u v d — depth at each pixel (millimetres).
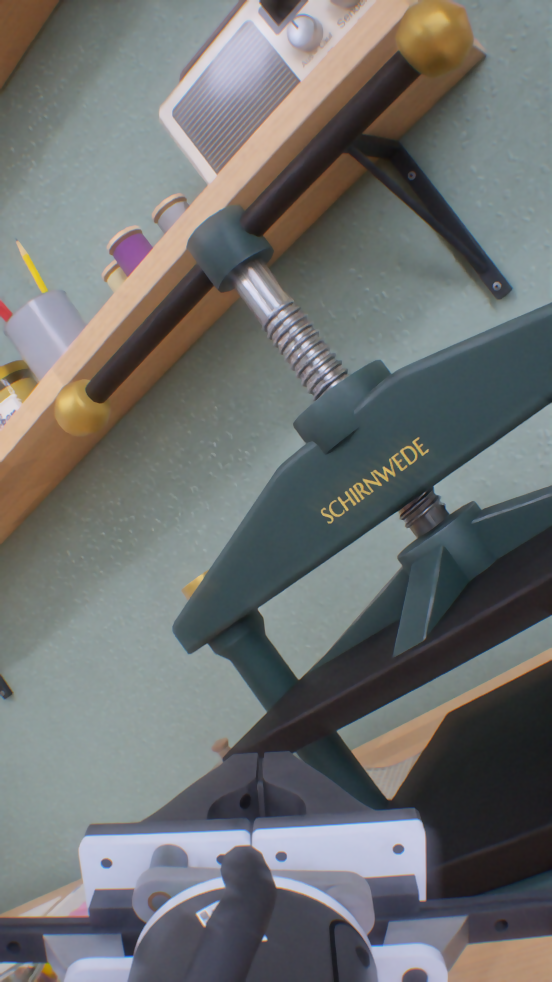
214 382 957
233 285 529
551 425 793
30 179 999
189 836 206
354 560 938
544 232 745
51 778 1317
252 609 570
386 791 741
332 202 821
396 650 440
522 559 444
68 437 953
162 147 902
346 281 849
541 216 742
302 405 913
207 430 981
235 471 979
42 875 1418
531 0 690
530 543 469
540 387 436
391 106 693
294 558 540
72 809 1316
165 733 1160
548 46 696
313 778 257
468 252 754
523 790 460
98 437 1039
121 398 955
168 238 698
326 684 497
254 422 948
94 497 1095
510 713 588
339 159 729
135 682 1159
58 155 969
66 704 1244
